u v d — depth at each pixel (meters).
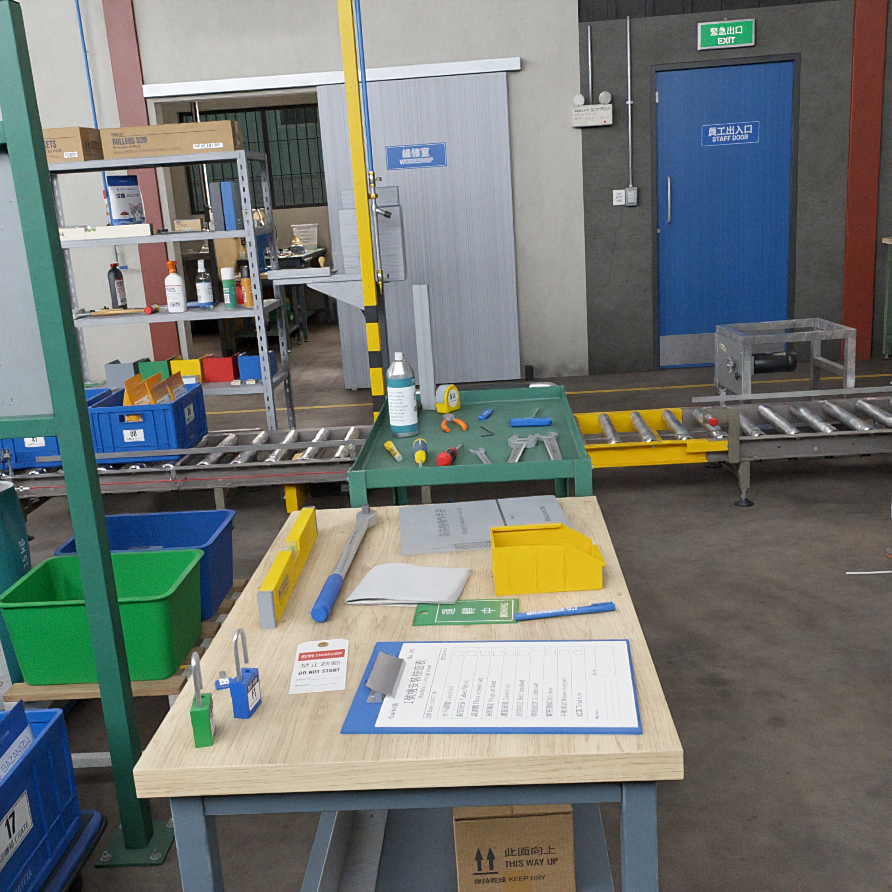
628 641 1.304
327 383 7.631
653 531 3.959
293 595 1.540
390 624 1.412
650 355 7.191
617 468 4.856
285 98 10.828
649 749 1.061
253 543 4.141
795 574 3.450
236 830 2.252
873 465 4.626
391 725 1.134
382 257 4.872
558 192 6.936
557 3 6.635
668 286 7.112
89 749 2.637
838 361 7.110
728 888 1.967
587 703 1.153
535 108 6.805
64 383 1.945
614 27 6.656
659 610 3.236
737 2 6.622
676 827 2.158
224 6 6.733
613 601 1.438
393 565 1.596
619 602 1.433
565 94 6.774
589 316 7.140
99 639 2.080
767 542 3.762
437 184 6.906
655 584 3.444
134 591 2.577
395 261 4.874
